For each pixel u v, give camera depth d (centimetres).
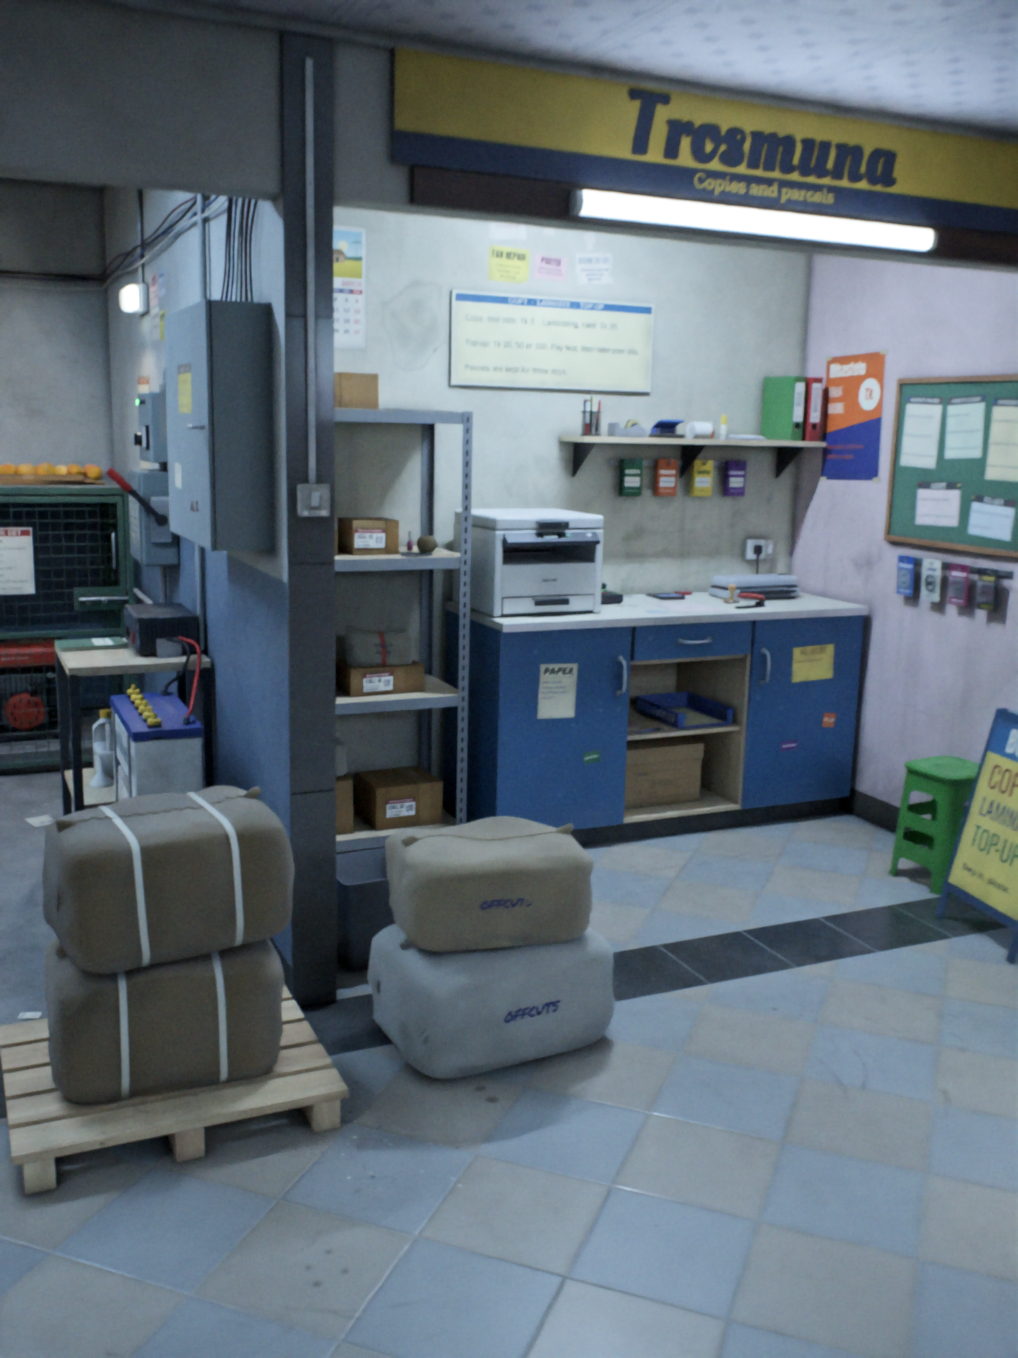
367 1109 288.5
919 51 300.9
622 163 329.2
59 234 585.3
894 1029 334.0
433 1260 237.0
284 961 343.0
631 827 482.0
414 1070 306.4
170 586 480.0
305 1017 332.2
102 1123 263.4
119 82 278.0
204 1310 222.2
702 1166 269.5
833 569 524.0
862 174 360.6
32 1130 260.2
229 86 287.6
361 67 299.0
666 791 494.7
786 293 523.0
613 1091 299.1
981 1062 317.5
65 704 437.4
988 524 442.9
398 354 459.1
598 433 499.0
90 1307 222.2
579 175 324.9
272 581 329.5
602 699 459.9
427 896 296.9
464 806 460.3
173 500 365.2
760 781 497.4
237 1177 261.4
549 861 305.6
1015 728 394.7
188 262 408.6
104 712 430.7
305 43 291.6
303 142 295.6
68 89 274.1
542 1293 228.8
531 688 446.7
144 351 504.0
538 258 474.4
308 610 317.7
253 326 312.6
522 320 474.8
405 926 301.8
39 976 352.4
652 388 505.3
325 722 325.3
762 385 526.6
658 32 291.6
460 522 473.4
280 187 296.5
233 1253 237.5
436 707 448.3
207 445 314.4
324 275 303.5
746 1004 346.3
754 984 359.0
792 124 348.1
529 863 302.7
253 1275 231.6
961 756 463.6
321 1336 216.6
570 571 453.6
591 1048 319.5
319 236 301.2
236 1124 281.0
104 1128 261.6
